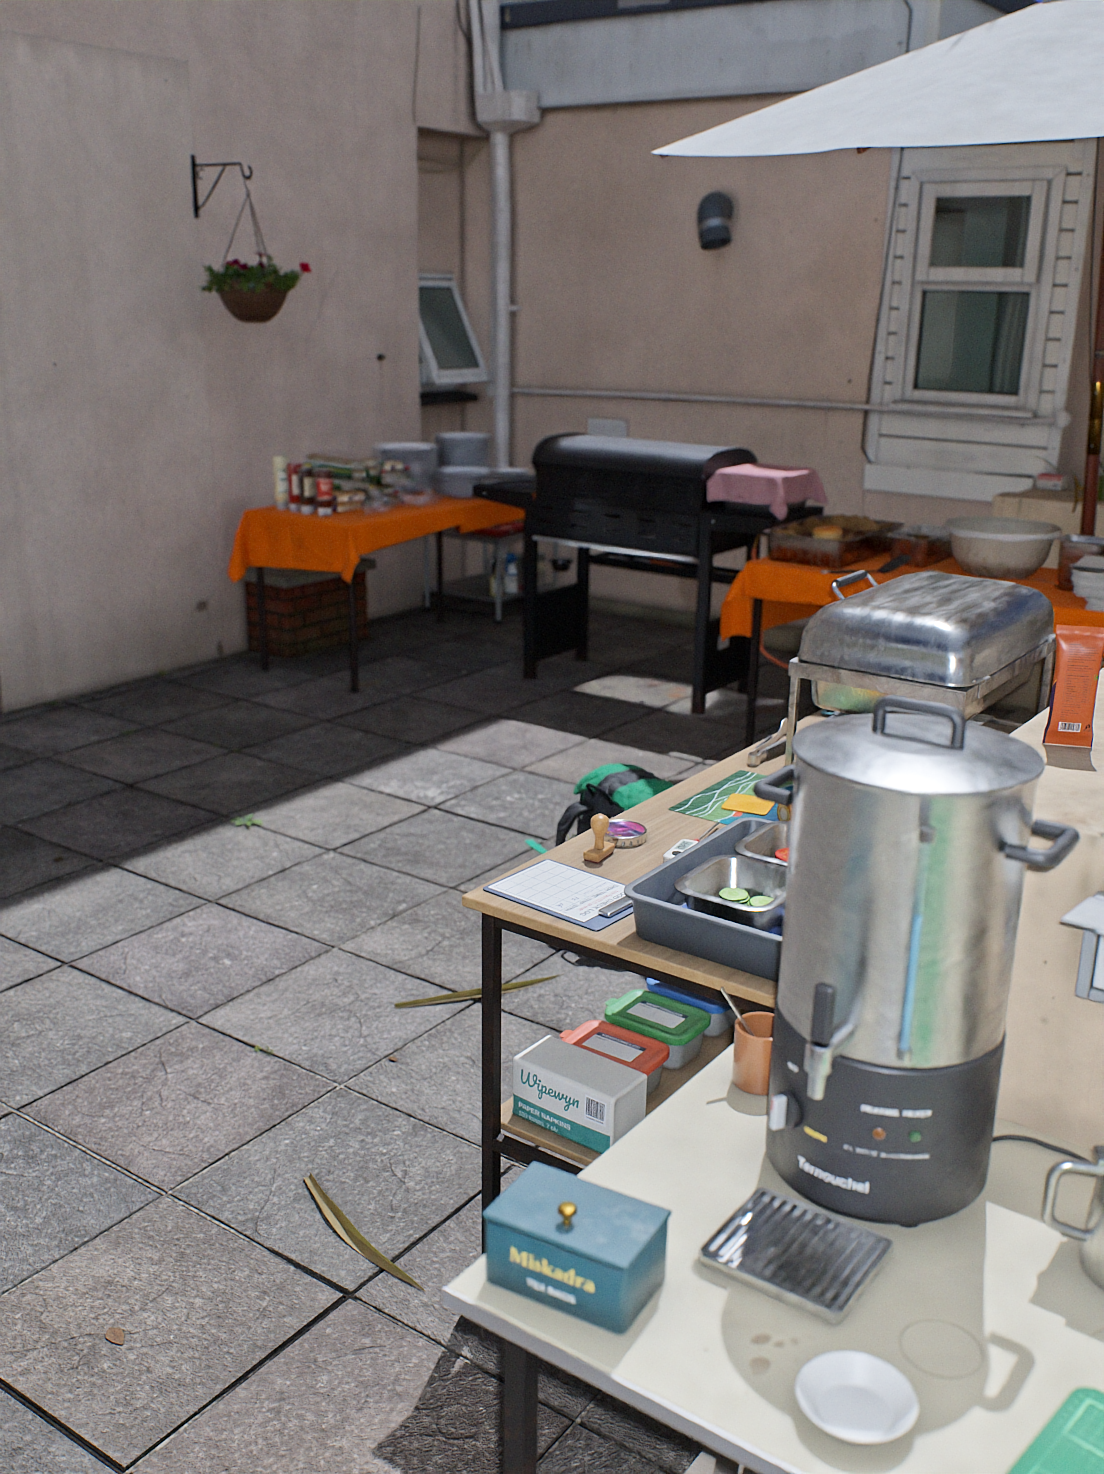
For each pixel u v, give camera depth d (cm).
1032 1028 159.1
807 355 650.8
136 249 560.0
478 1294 131.8
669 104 659.8
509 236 721.9
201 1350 226.7
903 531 492.9
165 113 558.7
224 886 399.9
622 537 566.9
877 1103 136.6
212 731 535.7
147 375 575.9
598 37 667.4
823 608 275.2
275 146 607.2
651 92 658.7
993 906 131.7
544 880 227.1
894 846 128.7
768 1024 168.6
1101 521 540.7
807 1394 118.8
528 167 712.2
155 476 589.0
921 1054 134.6
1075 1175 151.3
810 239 636.4
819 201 629.7
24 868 409.4
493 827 447.3
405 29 656.2
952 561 492.4
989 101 356.8
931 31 580.1
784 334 654.8
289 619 631.6
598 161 688.5
